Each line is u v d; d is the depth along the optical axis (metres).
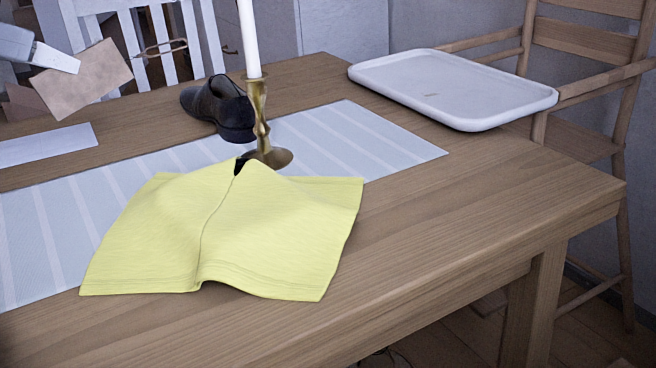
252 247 0.623
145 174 0.877
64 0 1.468
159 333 0.570
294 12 1.929
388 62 1.253
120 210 0.786
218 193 0.726
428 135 0.945
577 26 1.274
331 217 0.676
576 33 1.281
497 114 0.934
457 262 0.645
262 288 0.610
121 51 3.987
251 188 0.728
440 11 1.895
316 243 0.655
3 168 0.927
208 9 1.651
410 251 0.666
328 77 1.237
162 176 0.860
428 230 0.702
